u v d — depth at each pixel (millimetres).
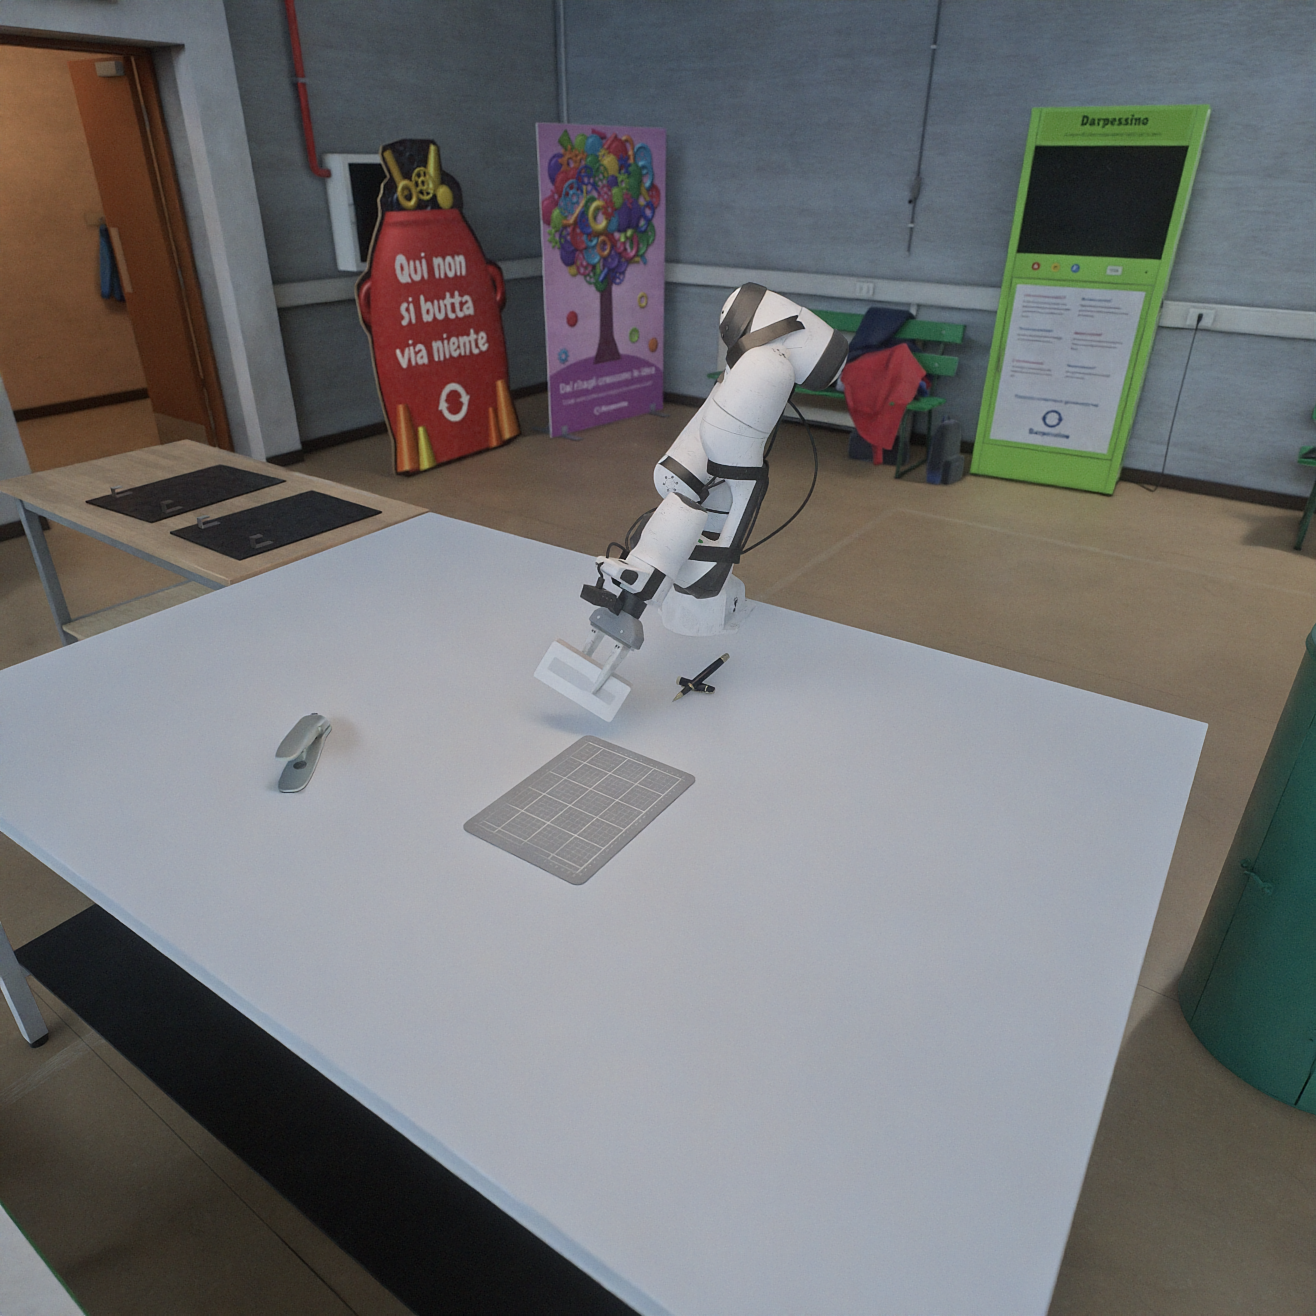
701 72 6098
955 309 5726
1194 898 2377
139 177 5066
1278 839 1742
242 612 1961
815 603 3955
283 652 1803
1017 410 5329
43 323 6532
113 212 5343
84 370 6830
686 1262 808
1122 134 4572
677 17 6053
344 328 5893
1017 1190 867
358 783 1426
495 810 1365
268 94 5099
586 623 1926
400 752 1502
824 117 5751
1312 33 4329
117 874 1241
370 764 1471
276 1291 1536
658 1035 1018
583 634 1881
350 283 5770
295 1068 1648
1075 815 1368
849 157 5754
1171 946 2230
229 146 4874
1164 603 3980
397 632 1883
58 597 3125
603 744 1521
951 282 5680
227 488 2874
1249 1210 1667
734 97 6032
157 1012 1754
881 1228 835
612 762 1476
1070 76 4936
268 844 1298
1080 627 3768
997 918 1180
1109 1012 1050
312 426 5904
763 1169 884
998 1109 942
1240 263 4813
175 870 1249
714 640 1862
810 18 5582
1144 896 1218
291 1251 1593
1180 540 4652
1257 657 3548
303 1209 1427
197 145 4807
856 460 5867
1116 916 1185
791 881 1238
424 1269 1351
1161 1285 1554
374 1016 1038
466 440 5804
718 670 1752
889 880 1241
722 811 1371
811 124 5812
